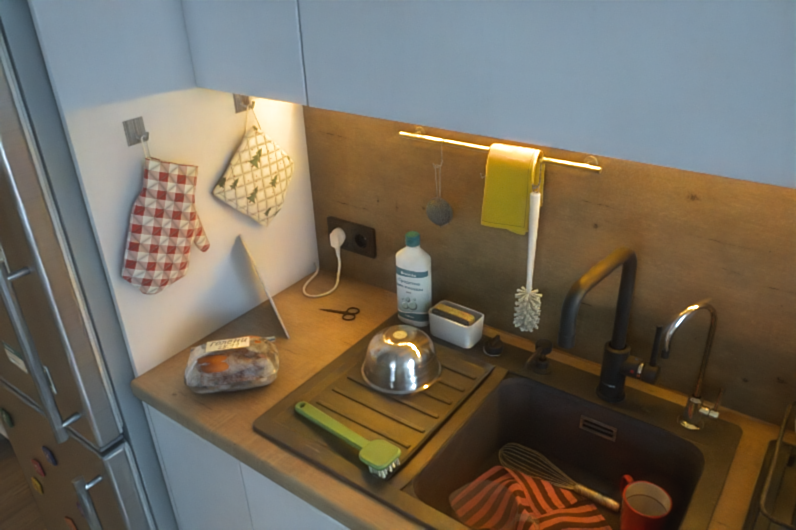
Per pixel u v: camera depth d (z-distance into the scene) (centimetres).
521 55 86.3
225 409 126.8
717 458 110.0
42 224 114.7
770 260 106.3
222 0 115.6
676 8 73.0
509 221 126.3
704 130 76.5
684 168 79.7
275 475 113.1
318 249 174.2
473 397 127.3
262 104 145.7
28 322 131.0
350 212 161.0
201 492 142.3
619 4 76.4
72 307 123.4
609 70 80.2
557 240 128.9
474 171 134.0
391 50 98.4
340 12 101.2
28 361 123.2
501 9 85.4
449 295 152.4
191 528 155.3
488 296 145.4
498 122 92.5
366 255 162.6
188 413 126.1
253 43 115.4
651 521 112.6
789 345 110.0
